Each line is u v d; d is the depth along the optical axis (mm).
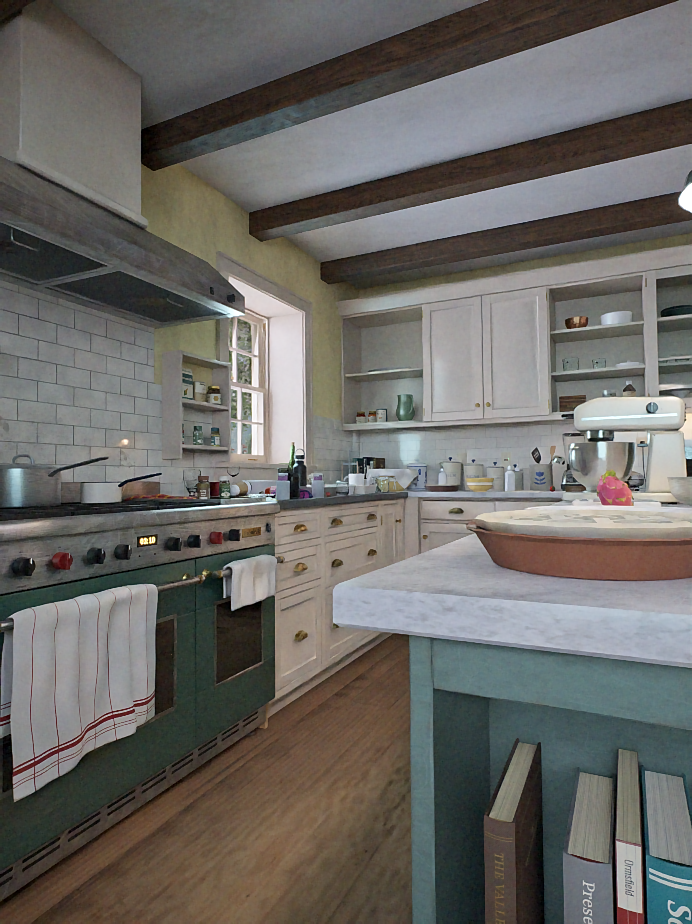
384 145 2647
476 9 1860
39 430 2089
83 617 1390
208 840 1587
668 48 2062
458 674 456
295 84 2159
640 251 3752
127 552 1573
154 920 1300
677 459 1797
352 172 2878
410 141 2617
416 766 469
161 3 1849
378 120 2462
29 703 1270
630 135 2429
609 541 454
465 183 2744
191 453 2818
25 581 1339
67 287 2071
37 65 1787
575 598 412
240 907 1337
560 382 3938
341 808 1736
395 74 2008
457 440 4243
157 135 2462
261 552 2203
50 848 1429
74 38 1912
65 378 2192
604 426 1886
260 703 2174
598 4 1718
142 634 1558
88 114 1955
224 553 2005
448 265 4147
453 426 4259
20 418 2025
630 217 3196
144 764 1652
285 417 3859
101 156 2000
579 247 3842
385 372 4191
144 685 1559
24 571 1312
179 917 1308
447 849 494
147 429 2565
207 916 1311
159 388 2634
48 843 1425
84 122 1940
